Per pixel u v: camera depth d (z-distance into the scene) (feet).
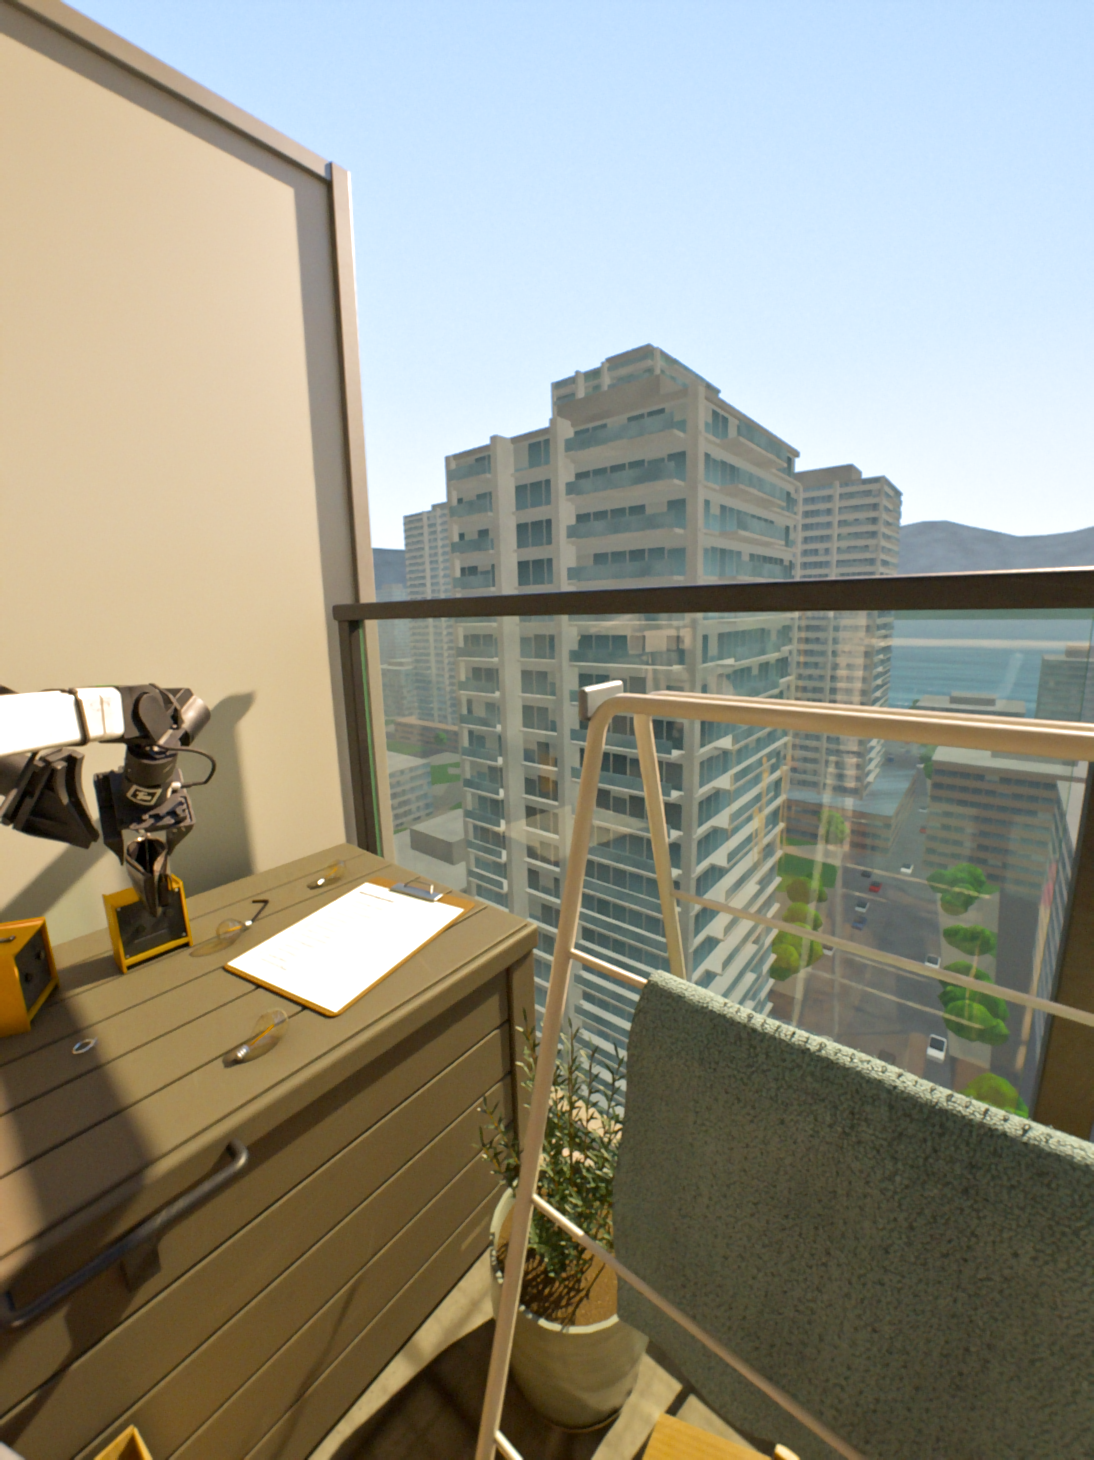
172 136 3.109
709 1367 1.111
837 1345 0.905
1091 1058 1.686
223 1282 1.859
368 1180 2.306
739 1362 0.956
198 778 3.584
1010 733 0.830
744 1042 0.996
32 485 2.823
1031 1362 0.755
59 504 2.916
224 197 3.348
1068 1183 0.713
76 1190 1.555
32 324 2.753
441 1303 2.761
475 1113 2.791
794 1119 0.924
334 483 4.105
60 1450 1.522
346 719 4.151
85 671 3.076
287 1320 2.062
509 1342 1.253
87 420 2.968
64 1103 1.851
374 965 2.585
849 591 1.919
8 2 2.538
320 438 3.988
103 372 2.998
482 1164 2.870
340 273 3.906
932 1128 0.809
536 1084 1.278
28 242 2.705
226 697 3.673
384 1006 2.328
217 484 3.503
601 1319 2.194
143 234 3.062
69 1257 1.472
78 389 2.924
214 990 2.442
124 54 2.866
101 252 2.930
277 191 3.578
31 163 2.677
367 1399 2.400
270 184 3.541
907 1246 0.805
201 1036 2.164
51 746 1.768
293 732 4.051
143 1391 1.684
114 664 3.178
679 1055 1.053
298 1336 2.106
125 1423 1.650
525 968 2.959
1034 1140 0.751
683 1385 2.417
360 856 3.818
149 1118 1.794
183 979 2.520
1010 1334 0.770
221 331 3.423
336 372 4.026
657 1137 1.129
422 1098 2.503
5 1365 1.413
